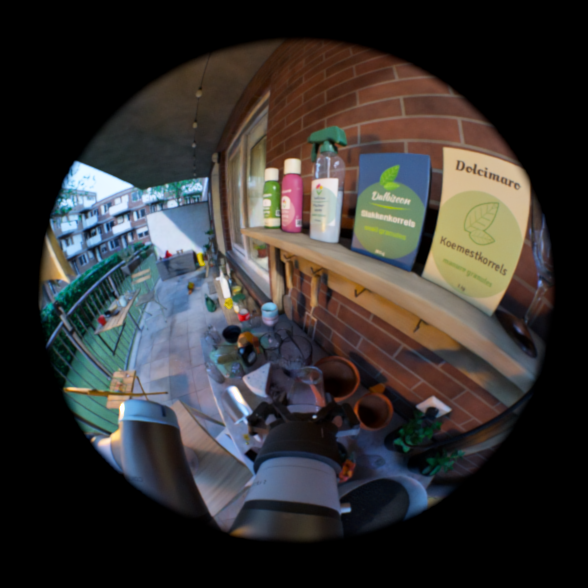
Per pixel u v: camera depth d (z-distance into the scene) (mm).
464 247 88
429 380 221
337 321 462
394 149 155
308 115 239
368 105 121
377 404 311
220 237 2763
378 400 309
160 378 955
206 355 508
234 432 273
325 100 172
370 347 370
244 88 342
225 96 383
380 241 177
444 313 86
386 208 151
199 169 2045
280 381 449
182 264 3079
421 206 115
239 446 237
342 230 342
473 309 85
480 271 76
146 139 447
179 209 2743
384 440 234
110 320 641
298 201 311
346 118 178
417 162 91
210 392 997
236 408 342
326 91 147
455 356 155
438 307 92
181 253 3086
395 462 160
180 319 1791
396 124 117
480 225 63
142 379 849
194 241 3426
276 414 166
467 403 119
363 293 322
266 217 419
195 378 1084
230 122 716
